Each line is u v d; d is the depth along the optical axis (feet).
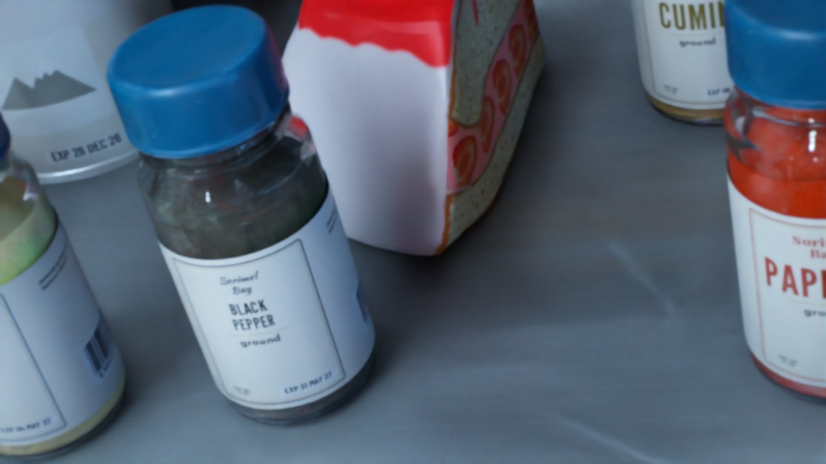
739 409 1.202
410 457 1.240
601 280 1.362
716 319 1.289
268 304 1.208
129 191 1.649
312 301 1.225
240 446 1.294
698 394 1.225
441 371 1.313
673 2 1.422
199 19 1.177
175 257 1.203
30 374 1.269
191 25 1.172
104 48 1.619
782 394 1.205
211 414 1.334
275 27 1.871
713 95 1.473
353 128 1.425
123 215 1.614
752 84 1.036
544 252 1.411
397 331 1.368
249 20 1.156
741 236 1.135
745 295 1.176
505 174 1.522
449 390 1.292
